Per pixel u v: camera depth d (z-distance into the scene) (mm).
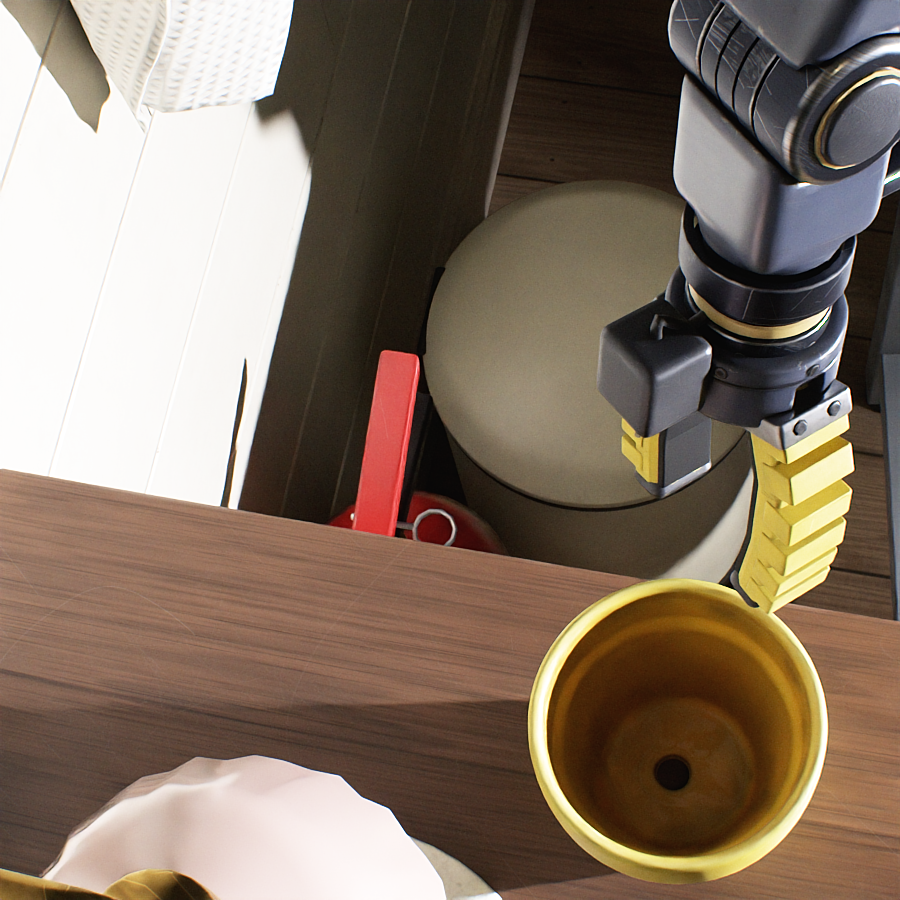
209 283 1130
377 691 813
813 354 542
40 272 881
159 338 1059
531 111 1943
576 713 746
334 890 525
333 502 1525
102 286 967
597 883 778
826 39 450
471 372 1447
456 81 1721
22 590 842
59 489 856
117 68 858
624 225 1471
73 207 907
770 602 602
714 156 497
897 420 1658
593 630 725
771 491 570
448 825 792
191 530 844
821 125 463
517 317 1447
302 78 1247
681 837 772
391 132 1512
